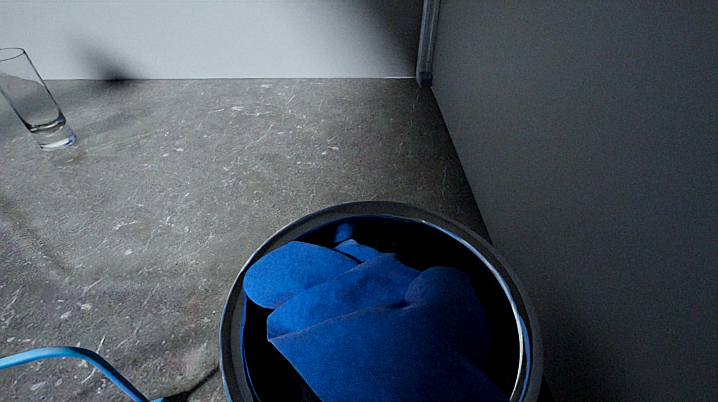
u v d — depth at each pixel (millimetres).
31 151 647
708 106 194
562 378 334
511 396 254
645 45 234
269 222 521
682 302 211
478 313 311
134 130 701
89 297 429
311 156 642
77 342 388
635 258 246
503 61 450
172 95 809
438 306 266
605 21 271
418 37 825
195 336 394
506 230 449
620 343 261
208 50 829
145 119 732
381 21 799
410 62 863
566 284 325
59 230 507
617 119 260
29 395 349
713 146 192
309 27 803
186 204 548
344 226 391
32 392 351
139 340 390
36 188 573
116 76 863
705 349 198
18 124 714
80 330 398
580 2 299
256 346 352
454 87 662
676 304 215
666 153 220
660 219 225
